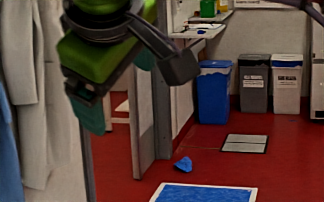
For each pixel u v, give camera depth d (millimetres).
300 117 4817
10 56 1627
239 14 5111
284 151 3977
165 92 3795
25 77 1649
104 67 429
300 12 4940
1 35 1616
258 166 3714
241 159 3867
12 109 1770
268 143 4174
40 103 1713
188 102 4575
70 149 2032
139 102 3525
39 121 1729
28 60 1642
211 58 5314
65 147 2010
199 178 3563
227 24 5172
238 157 3910
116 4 398
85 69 431
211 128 4627
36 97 1680
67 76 468
